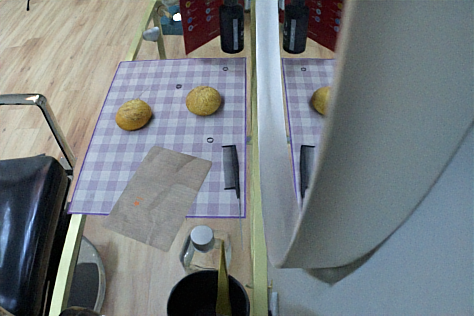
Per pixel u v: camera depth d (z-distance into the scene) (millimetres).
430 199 97
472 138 75
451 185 85
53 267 1107
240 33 859
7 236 885
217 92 766
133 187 650
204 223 1515
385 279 129
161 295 1320
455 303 77
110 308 1281
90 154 703
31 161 1064
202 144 713
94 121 1903
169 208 623
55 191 1033
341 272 196
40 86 2125
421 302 97
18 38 2557
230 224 1510
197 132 733
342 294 191
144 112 732
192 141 718
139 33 976
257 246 578
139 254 1427
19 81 2178
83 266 1356
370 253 149
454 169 83
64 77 2166
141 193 642
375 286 140
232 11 809
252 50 905
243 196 637
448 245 85
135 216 613
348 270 182
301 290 345
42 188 1002
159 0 1100
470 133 76
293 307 400
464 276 75
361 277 159
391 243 126
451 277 81
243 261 1406
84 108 1972
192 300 477
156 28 921
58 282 535
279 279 592
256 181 657
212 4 867
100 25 2551
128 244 1455
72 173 1161
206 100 742
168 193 642
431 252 94
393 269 122
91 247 1423
